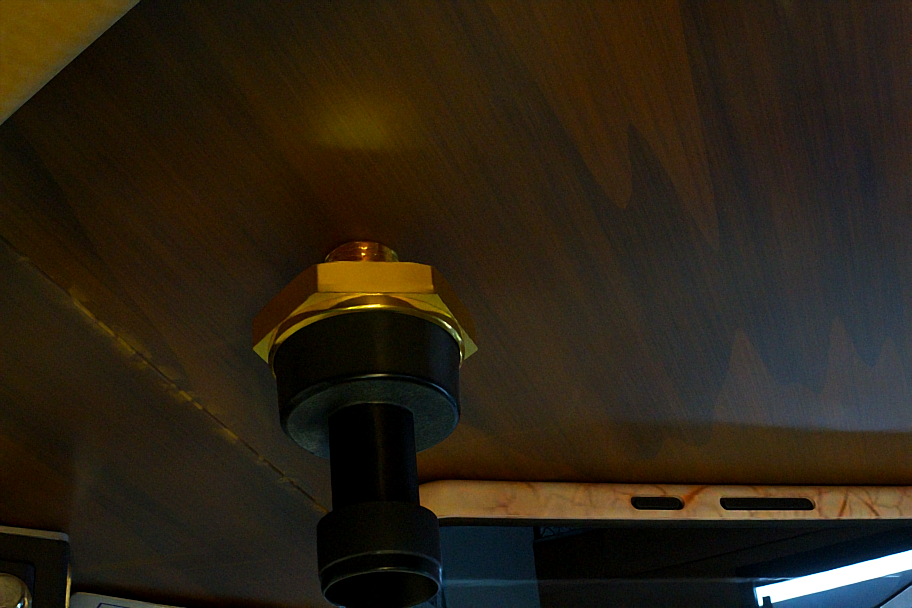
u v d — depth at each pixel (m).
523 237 0.205
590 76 0.174
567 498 0.280
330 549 0.170
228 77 0.168
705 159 0.192
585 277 0.217
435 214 0.198
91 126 0.174
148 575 0.316
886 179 0.200
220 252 0.201
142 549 0.301
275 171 0.186
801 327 0.238
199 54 0.164
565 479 0.286
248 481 0.273
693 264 0.216
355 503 0.171
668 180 0.196
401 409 0.183
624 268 0.215
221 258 0.203
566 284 0.218
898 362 0.254
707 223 0.206
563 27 0.166
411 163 0.187
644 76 0.175
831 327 0.239
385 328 0.181
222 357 0.229
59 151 0.177
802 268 0.220
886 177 0.199
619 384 0.250
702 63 0.173
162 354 0.226
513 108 0.178
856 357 0.250
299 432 0.188
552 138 0.185
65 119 0.172
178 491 0.275
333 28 0.162
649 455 0.280
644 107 0.180
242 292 0.212
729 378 0.252
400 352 0.180
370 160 0.185
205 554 0.307
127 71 0.165
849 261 0.220
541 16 0.164
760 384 0.256
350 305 0.181
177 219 0.193
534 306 0.223
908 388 0.264
